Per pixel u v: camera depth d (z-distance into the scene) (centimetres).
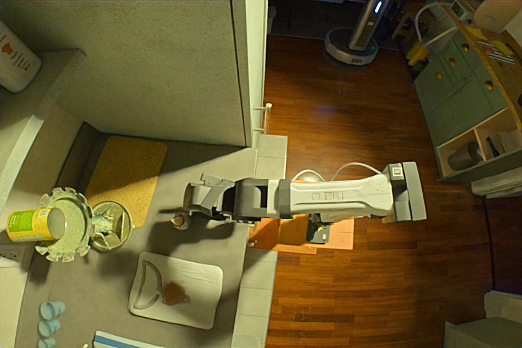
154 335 42.7
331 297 115.4
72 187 61.1
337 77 205.1
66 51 33.5
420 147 166.7
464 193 144.3
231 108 49.7
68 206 42.1
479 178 136.1
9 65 25.2
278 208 31.7
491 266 112.2
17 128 25.2
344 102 190.1
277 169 160.8
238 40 31.2
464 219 133.8
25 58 28.1
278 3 275.0
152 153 69.7
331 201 29.7
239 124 56.8
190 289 49.0
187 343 42.1
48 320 41.4
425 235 131.1
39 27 28.5
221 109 50.6
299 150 168.1
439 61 153.9
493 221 129.9
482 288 105.2
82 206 42.4
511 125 107.1
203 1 25.0
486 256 116.9
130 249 54.8
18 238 31.2
